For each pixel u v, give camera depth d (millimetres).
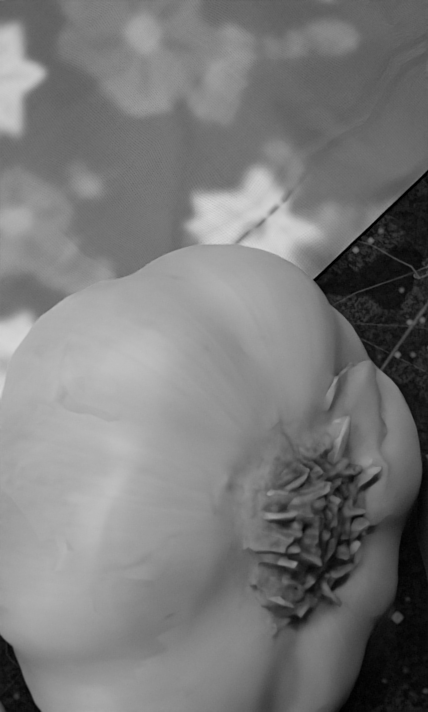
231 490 118
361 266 160
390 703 152
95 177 160
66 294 158
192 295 121
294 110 162
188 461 116
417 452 138
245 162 161
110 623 114
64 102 162
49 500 113
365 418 131
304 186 161
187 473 115
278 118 162
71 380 116
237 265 124
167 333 117
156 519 113
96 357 116
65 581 112
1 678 151
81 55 163
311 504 121
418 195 162
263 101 162
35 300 158
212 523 116
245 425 118
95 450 114
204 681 119
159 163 161
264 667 122
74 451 115
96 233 159
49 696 122
